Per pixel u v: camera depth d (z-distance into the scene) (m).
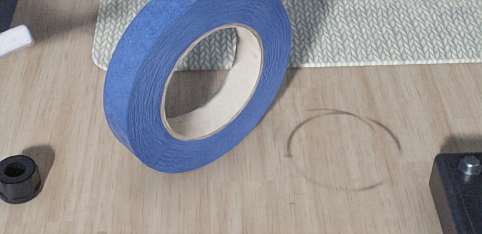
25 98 0.572
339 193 0.500
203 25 0.447
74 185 0.507
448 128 0.545
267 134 0.542
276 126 0.548
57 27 0.638
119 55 0.441
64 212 0.490
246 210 0.490
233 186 0.505
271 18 0.485
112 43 0.615
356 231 0.477
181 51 0.445
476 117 0.553
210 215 0.487
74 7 0.659
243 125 0.524
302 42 0.615
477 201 0.454
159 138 0.472
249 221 0.483
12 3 2.285
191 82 0.584
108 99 0.453
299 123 0.550
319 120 0.552
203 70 0.595
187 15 0.433
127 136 0.453
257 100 0.520
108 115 0.461
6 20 2.221
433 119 0.552
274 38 0.497
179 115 0.557
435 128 0.545
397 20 0.636
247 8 0.464
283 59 0.516
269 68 0.510
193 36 0.446
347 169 0.516
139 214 0.488
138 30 0.436
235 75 0.520
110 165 0.520
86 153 0.529
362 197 0.498
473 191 0.460
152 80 0.442
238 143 0.535
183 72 0.593
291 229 0.478
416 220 0.483
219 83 0.583
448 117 0.553
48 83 0.584
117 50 0.442
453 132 0.542
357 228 0.479
